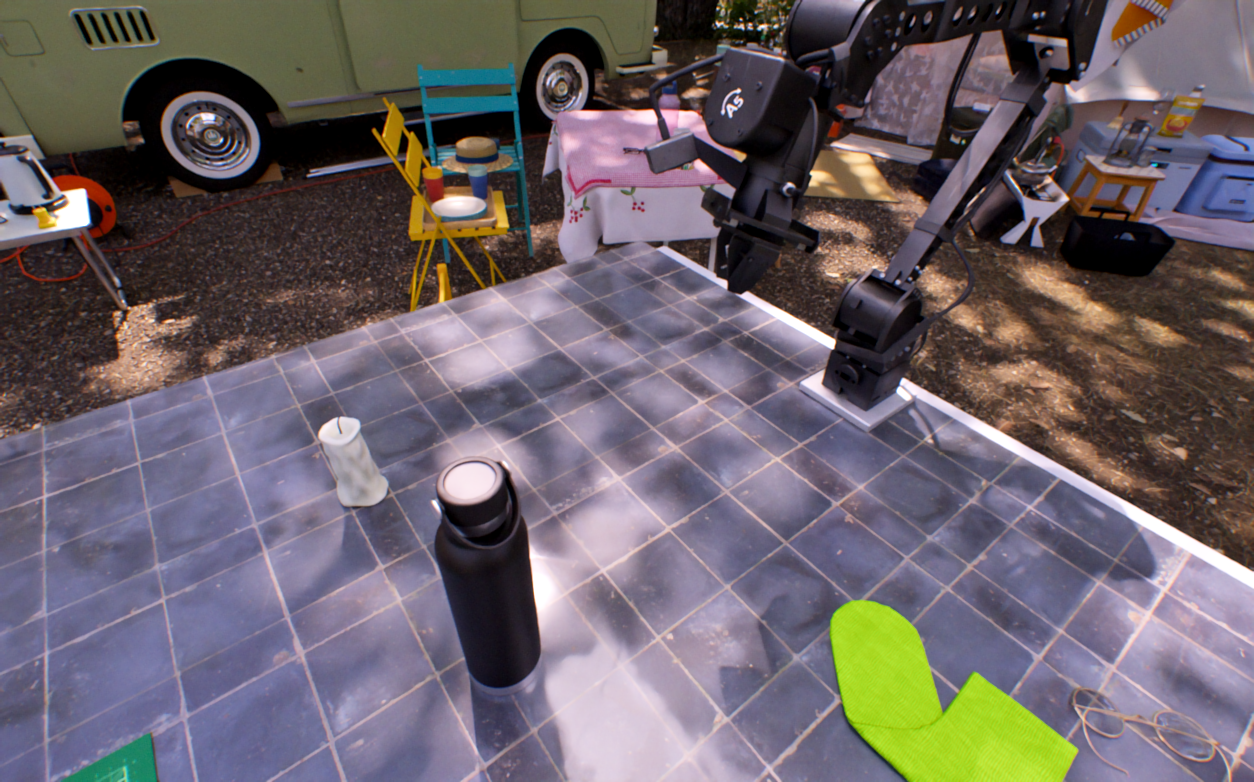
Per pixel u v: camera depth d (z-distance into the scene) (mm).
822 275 2946
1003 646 617
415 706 557
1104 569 694
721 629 624
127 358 2275
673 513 744
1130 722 560
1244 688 588
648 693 571
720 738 541
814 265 3028
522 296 1156
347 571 668
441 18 3686
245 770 512
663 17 8189
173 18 3006
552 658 595
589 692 570
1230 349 2494
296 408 883
